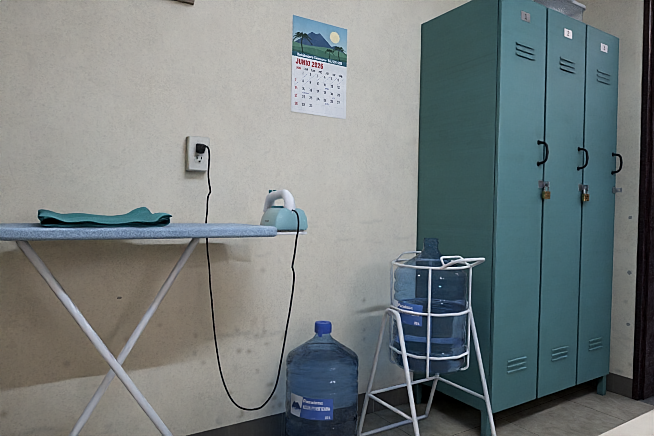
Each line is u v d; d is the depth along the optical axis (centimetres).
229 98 167.6
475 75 188.5
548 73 195.2
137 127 151.2
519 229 187.4
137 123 151.2
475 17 188.6
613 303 234.6
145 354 154.4
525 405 217.2
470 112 190.7
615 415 207.3
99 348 122.0
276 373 180.9
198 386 164.4
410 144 214.7
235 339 171.4
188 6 158.9
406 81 212.3
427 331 161.2
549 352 201.1
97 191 145.4
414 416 154.8
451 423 197.4
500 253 181.4
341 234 195.4
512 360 186.8
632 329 226.8
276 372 180.9
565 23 201.0
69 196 141.3
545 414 207.6
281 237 180.4
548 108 195.8
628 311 228.4
